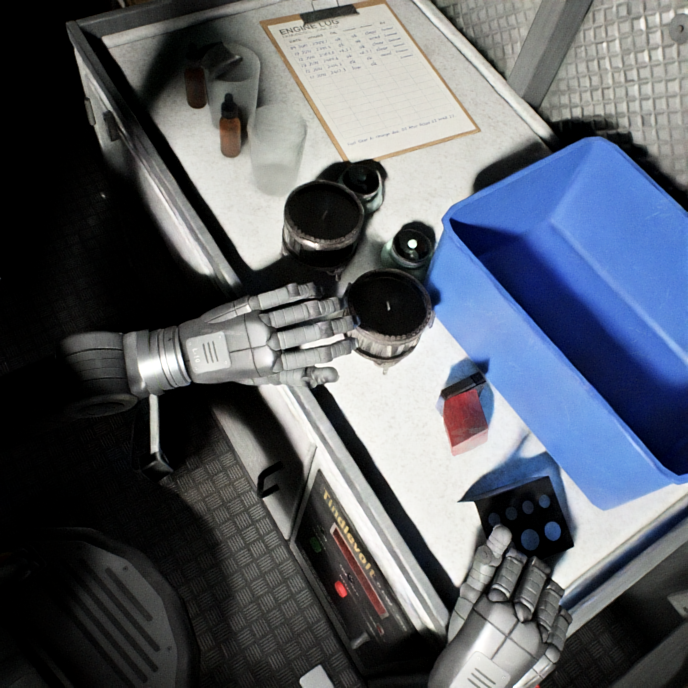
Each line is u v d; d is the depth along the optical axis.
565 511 0.716
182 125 0.898
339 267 0.788
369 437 0.723
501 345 0.711
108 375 0.604
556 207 0.882
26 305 1.657
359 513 0.696
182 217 0.813
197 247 0.819
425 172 0.921
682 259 0.771
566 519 0.712
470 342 0.763
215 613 1.388
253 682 1.338
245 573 1.433
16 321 1.633
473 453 0.732
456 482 0.713
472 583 0.558
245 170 0.877
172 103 0.914
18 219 1.772
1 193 1.803
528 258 0.872
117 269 1.742
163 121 0.896
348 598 0.924
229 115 0.820
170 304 1.204
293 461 0.872
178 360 0.610
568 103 1.017
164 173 0.817
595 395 0.615
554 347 0.634
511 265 0.862
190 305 1.032
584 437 0.667
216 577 1.421
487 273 0.665
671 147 0.900
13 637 1.062
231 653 1.357
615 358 0.816
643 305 0.848
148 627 1.132
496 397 0.769
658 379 0.811
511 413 0.762
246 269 0.803
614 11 0.884
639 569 0.666
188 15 1.004
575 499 0.724
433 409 0.750
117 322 1.670
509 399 0.753
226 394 1.105
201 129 0.899
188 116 0.907
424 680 0.771
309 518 0.922
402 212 0.881
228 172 0.871
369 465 0.708
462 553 0.678
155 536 1.442
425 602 0.628
